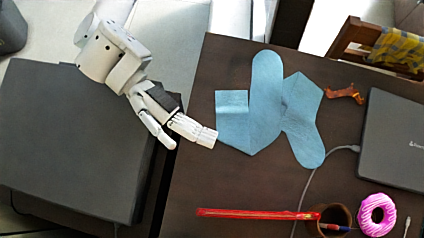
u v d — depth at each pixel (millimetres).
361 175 745
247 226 741
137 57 578
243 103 800
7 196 874
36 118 762
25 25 1628
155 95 597
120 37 568
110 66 597
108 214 716
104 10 636
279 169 770
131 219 732
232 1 1280
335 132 789
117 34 566
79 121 761
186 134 592
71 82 782
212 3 1283
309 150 776
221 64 824
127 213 717
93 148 747
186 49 1641
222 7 1273
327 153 772
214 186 761
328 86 801
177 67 1621
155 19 1679
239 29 1252
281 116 792
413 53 784
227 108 793
